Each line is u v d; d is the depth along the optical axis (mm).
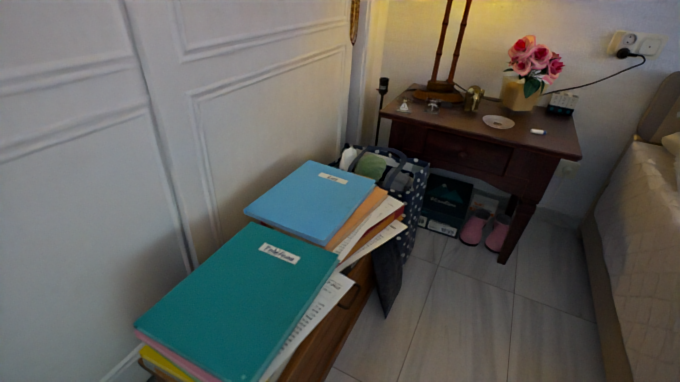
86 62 583
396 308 1231
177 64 708
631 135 1397
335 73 1366
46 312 654
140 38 628
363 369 1037
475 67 1537
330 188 982
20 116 529
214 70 801
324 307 679
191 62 737
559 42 1357
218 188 938
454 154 1282
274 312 615
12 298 594
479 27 1456
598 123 1429
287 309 622
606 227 1252
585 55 1340
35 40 518
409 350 1097
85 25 572
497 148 1200
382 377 1020
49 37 533
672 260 818
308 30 1093
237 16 816
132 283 817
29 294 617
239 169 996
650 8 1196
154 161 772
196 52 739
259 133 1031
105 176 679
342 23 1281
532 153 1171
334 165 1287
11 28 490
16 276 590
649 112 1257
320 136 1412
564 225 1687
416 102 1401
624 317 940
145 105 709
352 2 1317
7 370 622
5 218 551
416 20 1554
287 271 698
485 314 1230
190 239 909
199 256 950
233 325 588
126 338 851
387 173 1227
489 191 1791
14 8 487
